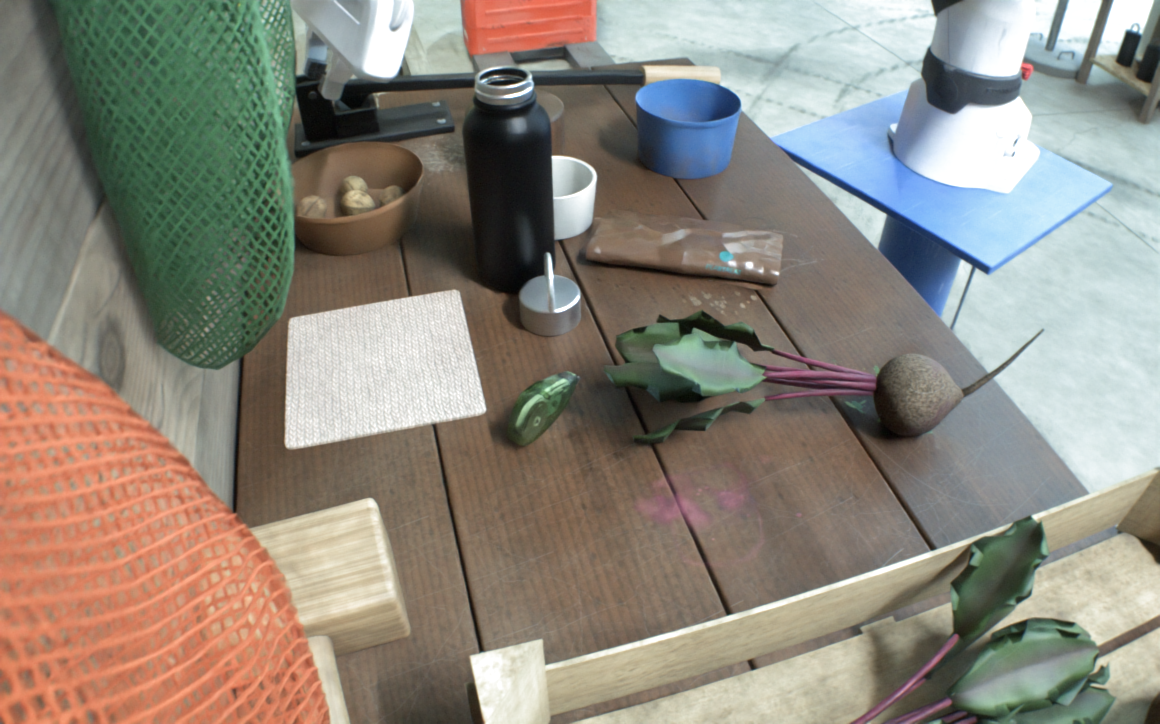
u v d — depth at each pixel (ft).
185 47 1.010
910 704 1.377
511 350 2.165
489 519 1.752
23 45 1.015
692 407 2.004
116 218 1.364
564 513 1.764
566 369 2.109
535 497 1.798
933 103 2.866
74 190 1.172
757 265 2.338
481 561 1.670
